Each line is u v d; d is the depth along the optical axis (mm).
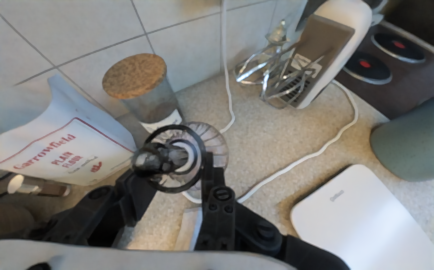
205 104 311
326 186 195
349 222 170
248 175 227
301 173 223
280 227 187
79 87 223
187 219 192
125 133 238
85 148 163
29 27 140
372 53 397
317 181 215
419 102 287
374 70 343
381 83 325
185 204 209
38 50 161
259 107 298
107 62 215
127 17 186
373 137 238
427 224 170
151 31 215
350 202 181
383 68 347
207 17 240
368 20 145
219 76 358
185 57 282
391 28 485
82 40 179
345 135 253
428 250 142
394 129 201
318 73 200
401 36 457
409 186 199
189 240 167
